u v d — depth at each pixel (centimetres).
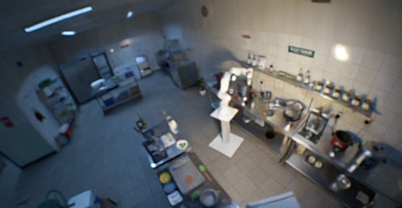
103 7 230.2
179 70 449.7
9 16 84.8
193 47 450.2
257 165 227.2
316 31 145.2
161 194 203.4
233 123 327.1
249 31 240.3
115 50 595.1
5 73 190.7
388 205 72.5
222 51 333.7
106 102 437.3
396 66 84.3
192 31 412.7
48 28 203.1
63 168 249.7
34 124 243.8
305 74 183.3
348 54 122.8
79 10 172.4
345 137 140.1
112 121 395.4
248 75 235.0
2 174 221.7
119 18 504.4
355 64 119.6
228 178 216.3
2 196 171.2
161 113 399.3
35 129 243.9
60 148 308.5
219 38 321.8
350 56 121.6
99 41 537.6
